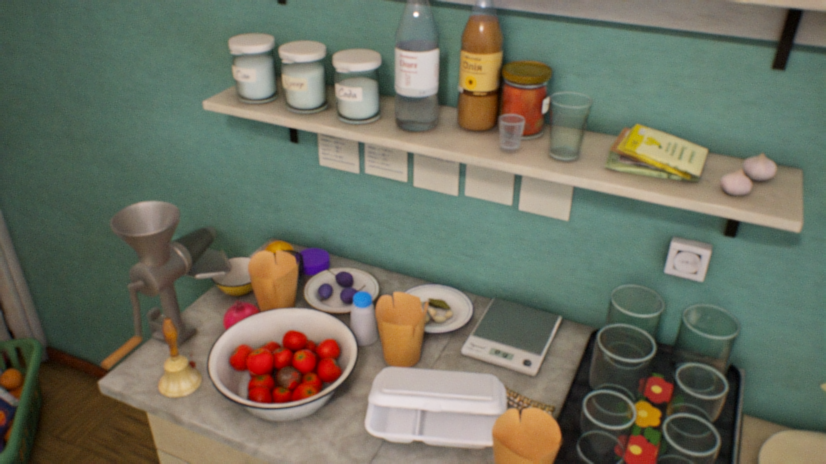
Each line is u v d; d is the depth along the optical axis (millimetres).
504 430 1174
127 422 2415
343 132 1325
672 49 1192
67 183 2119
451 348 1473
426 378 1275
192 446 1399
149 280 1356
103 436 2361
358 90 1302
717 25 1144
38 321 2600
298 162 1679
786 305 1324
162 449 1460
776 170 1186
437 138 1291
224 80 1655
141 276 1361
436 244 1617
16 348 2735
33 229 2324
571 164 1202
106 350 2499
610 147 1247
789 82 1139
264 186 1767
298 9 1474
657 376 1400
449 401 1192
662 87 1229
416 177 1546
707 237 1327
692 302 1406
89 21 1753
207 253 1537
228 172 1798
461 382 1264
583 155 1232
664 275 1404
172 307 1448
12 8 1852
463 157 1237
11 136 2127
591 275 1478
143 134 1868
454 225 1569
